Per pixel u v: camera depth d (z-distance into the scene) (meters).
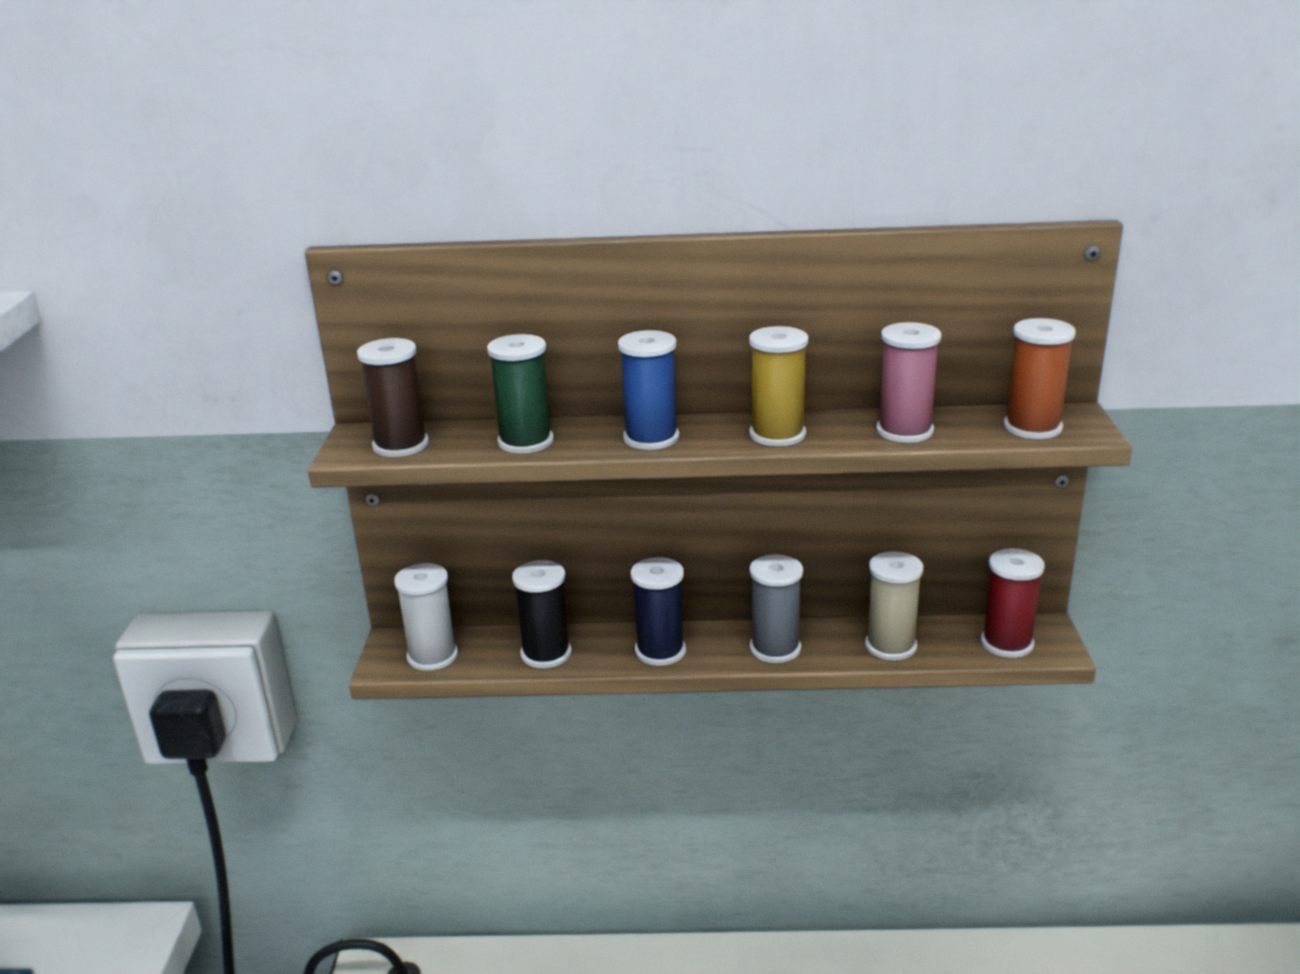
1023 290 0.647
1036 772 0.813
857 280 0.645
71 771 0.825
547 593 0.688
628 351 0.619
